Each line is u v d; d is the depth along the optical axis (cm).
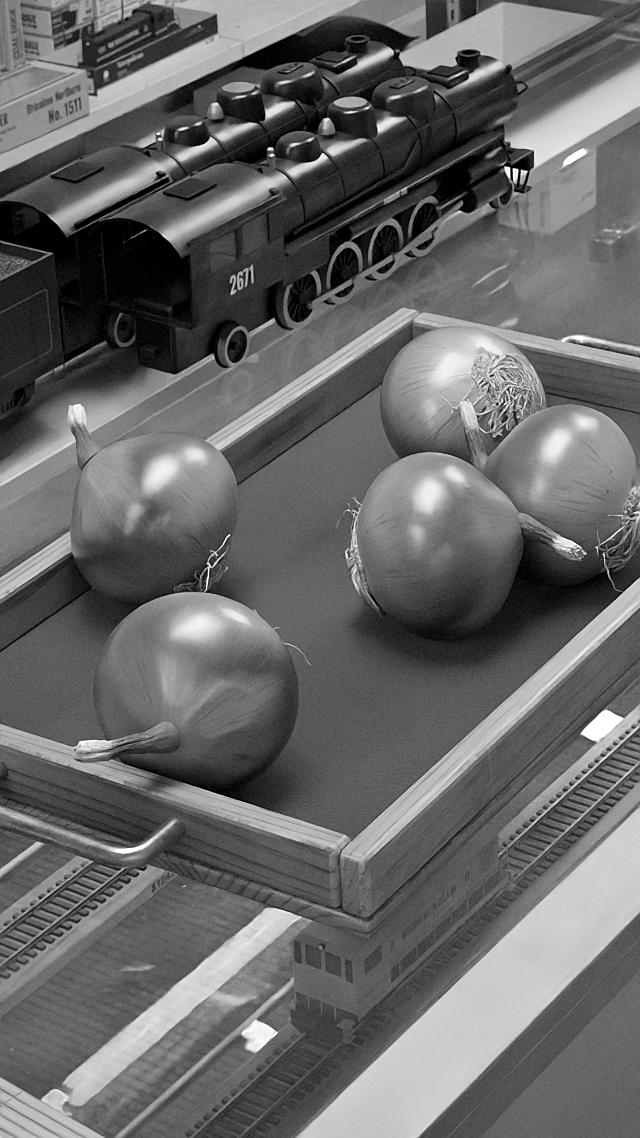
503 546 111.5
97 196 138.8
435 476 111.2
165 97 428.9
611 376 132.5
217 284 136.6
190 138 146.0
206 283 135.8
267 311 143.4
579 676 108.0
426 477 111.2
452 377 122.3
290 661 102.8
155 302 137.3
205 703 100.4
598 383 133.0
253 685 100.9
